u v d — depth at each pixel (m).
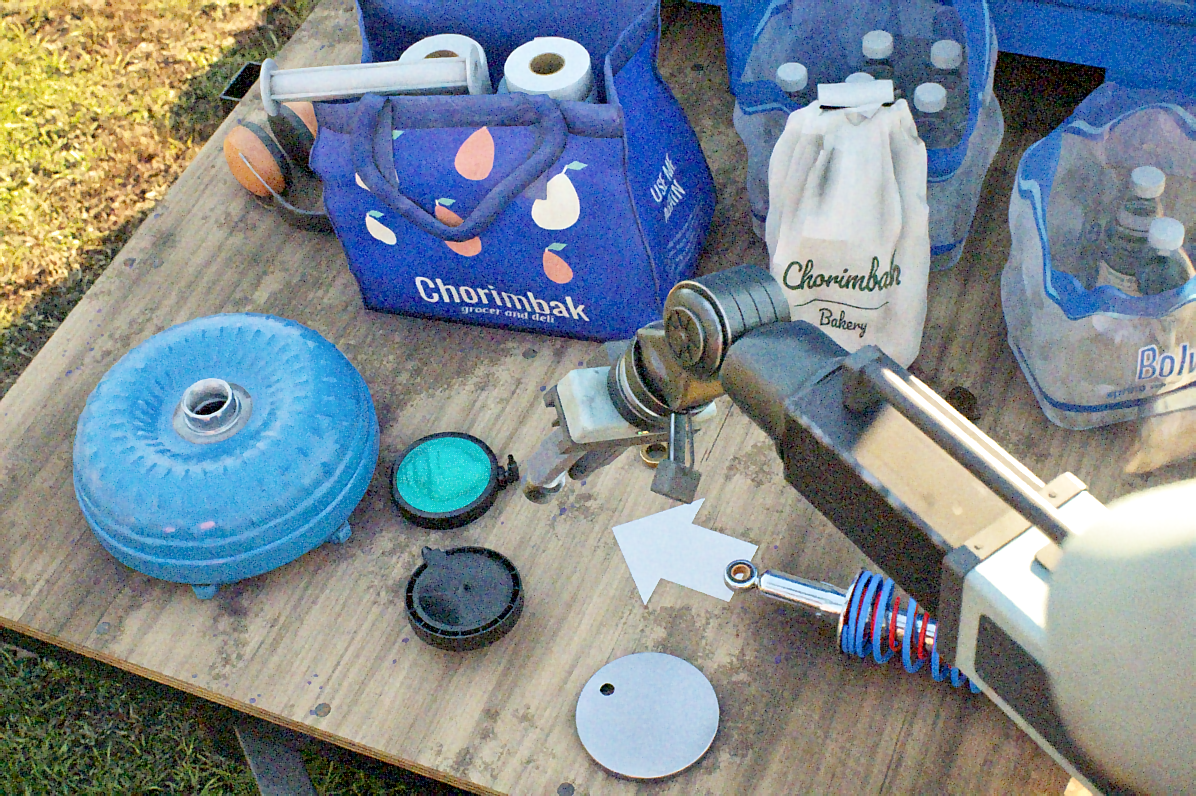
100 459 1.703
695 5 2.260
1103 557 0.379
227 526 1.652
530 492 1.384
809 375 1.066
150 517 1.661
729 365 1.104
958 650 0.991
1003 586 0.932
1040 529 0.927
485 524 1.735
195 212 2.117
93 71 3.287
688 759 1.517
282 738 1.664
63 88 3.284
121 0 3.457
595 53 1.872
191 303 2.009
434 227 1.803
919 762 1.496
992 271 1.873
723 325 1.113
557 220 1.755
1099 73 2.066
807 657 1.582
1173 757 0.352
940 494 0.989
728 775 1.513
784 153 1.666
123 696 2.353
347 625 1.675
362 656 1.649
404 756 1.570
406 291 1.901
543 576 1.683
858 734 1.522
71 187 3.094
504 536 1.722
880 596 1.542
